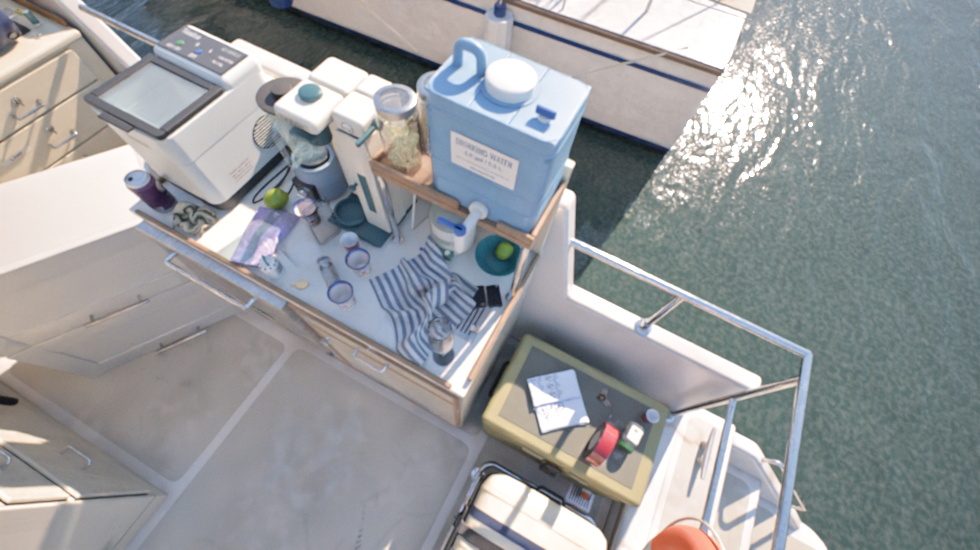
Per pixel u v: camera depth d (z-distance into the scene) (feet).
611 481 4.473
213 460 5.447
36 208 4.121
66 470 4.333
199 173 3.300
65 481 4.126
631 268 3.759
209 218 3.676
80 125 5.332
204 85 3.143
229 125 3.340
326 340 4.275
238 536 5.101
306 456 5.560
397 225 3.817
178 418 5.638
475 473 5.622
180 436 5.541
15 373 5.720
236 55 3.247
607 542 5.186
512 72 2.038
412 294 3.508
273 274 3.443
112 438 5.464
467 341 3.427
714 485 3.907
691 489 5.323
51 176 4.291
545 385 4.826
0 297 4.021
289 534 5.154
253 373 5.985
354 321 3.422
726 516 6.044
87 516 4.184
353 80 2.776
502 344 5.298
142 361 5.931
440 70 2.109
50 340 4.786
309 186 3.677
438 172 2.583
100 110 3.016
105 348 5.431
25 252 3.917
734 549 5.862
